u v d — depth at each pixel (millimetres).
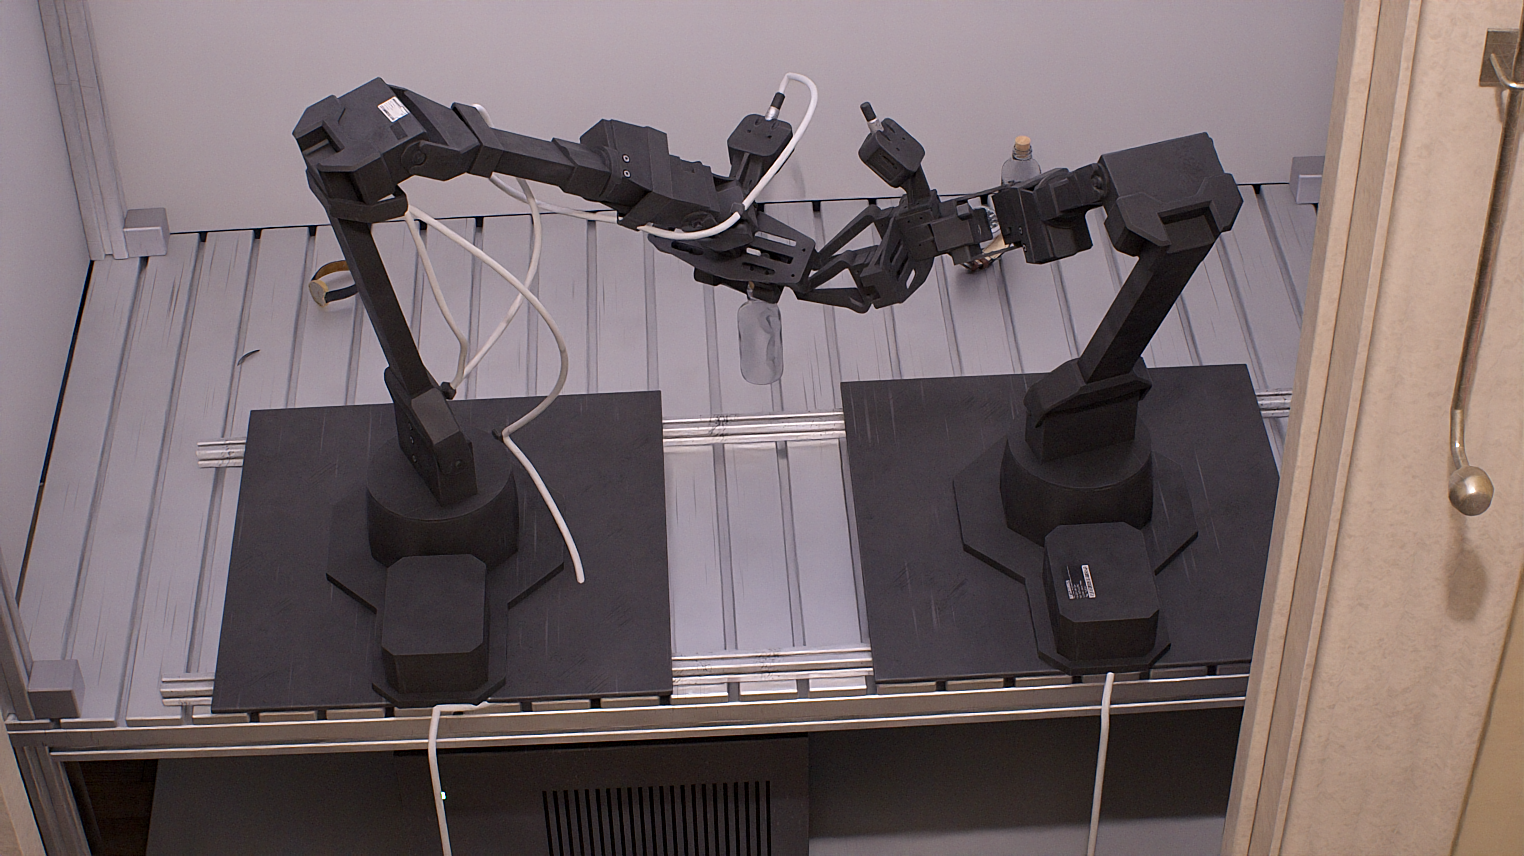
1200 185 1956
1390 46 1344
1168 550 2260
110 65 2548
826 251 2376
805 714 2212
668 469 2401
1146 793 2771
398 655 2117
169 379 2509
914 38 2585
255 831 2746
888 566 2264
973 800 2769
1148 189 1948
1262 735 1722
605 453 2379
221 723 2183
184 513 2365
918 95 2630
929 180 2698
